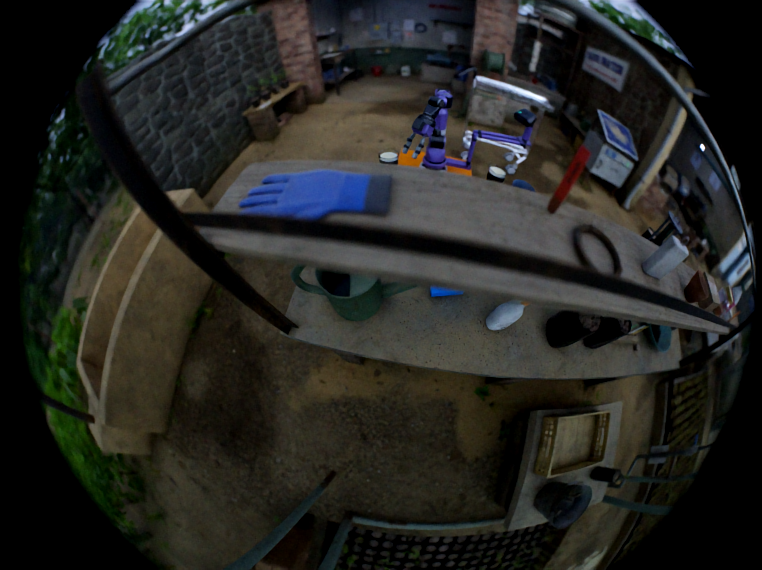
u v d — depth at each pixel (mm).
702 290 134
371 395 1238
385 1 2500
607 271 234
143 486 557
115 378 612
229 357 1329
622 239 264
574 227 272
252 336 1410
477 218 275
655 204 1763
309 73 2753
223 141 2198
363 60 4058
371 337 608
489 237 261
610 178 1896
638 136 1365
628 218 1974
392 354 587
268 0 1320
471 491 908
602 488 491
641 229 1891
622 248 254
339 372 1307
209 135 1935
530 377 532
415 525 769
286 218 192
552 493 522
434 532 771
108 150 81
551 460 609
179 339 1267
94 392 461
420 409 1193
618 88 1344
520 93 1488
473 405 1185
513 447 961
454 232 264
